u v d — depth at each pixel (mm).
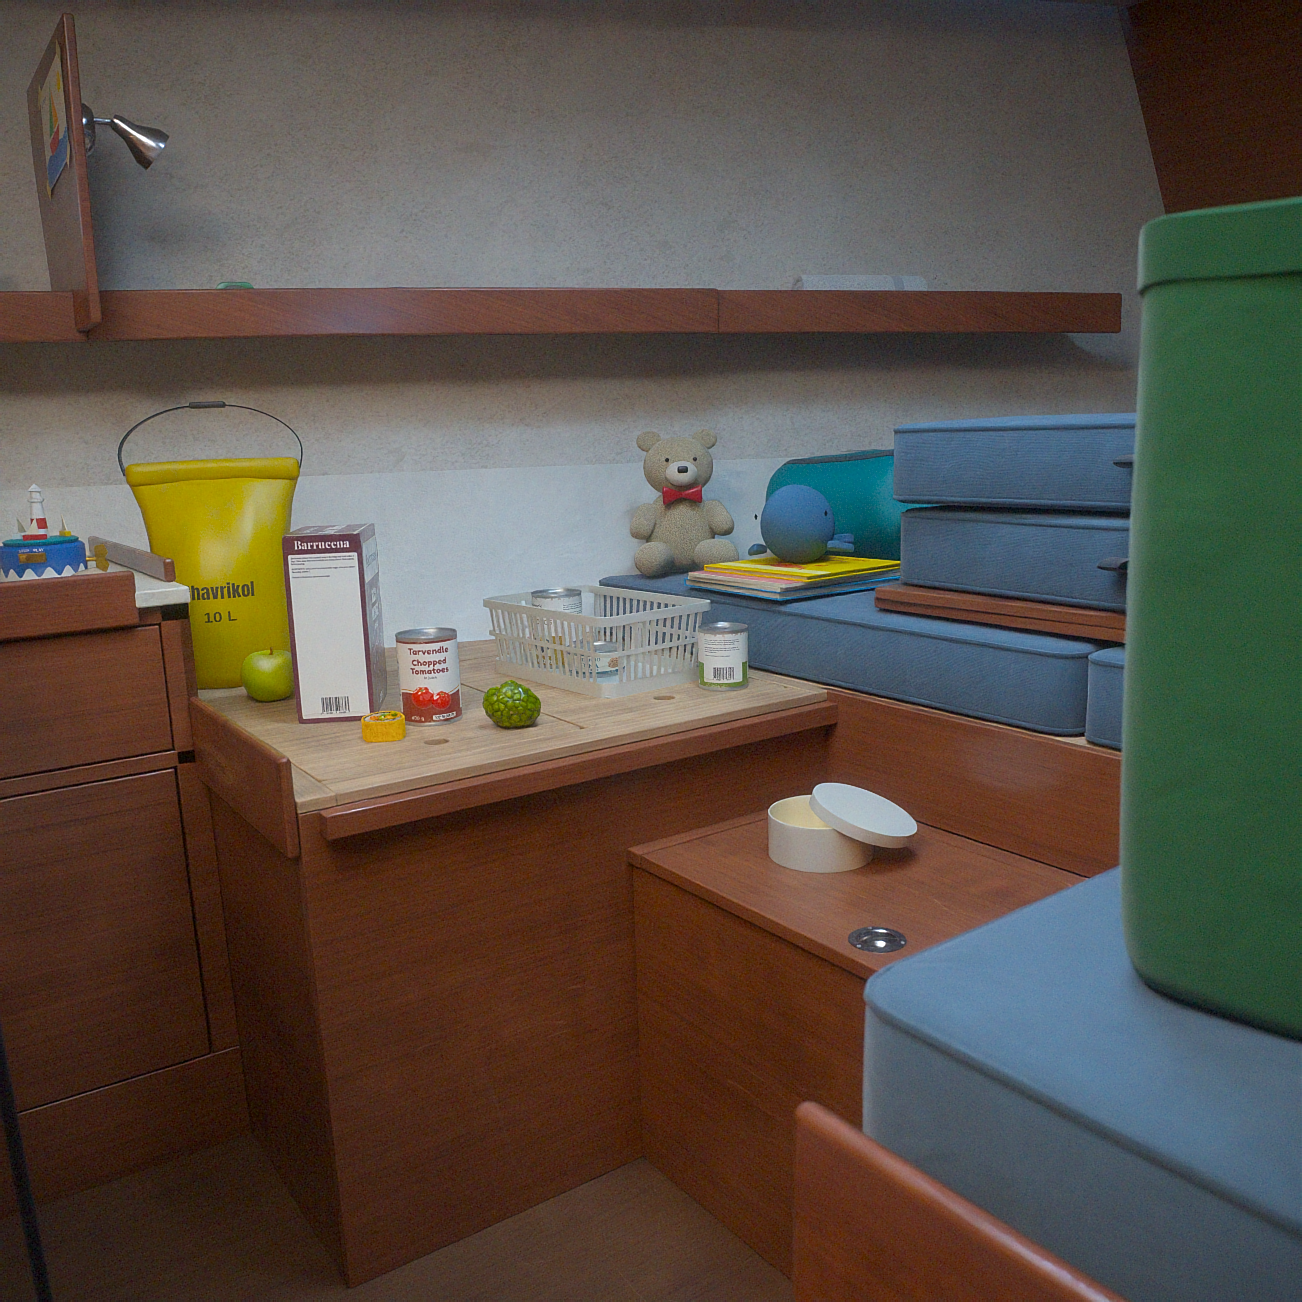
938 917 1114
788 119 2157
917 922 1105
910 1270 445
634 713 1399
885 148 2194
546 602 1649
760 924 1141
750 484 2123
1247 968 422
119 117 1579
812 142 2163
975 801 1311
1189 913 436
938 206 2207
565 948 1302
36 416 1800
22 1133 1316
